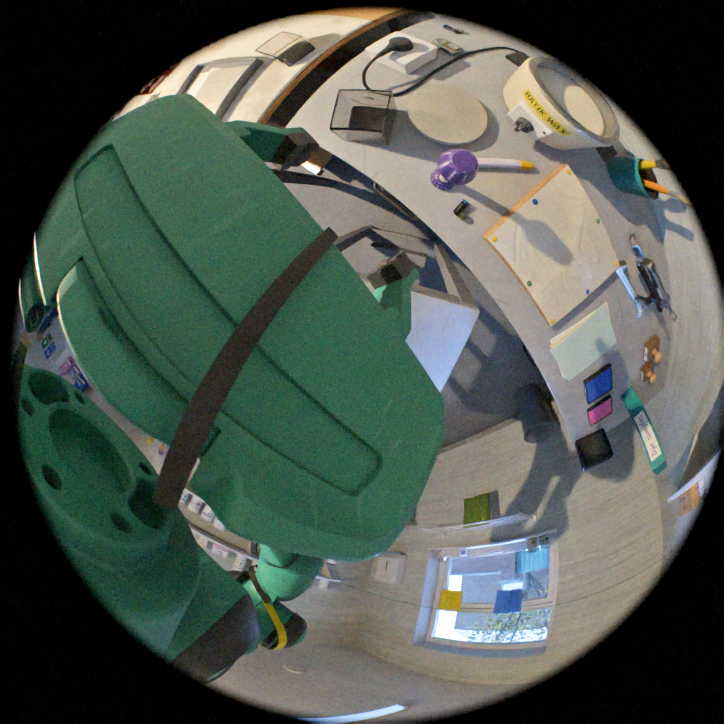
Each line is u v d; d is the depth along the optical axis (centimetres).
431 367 48.4
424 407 8.1
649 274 18.3
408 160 25.0
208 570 6.4
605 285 27.0
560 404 51.2
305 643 83.7
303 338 5.0
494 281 35.7
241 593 6.5
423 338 43.9
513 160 19.2
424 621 101.7
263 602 20.9
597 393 43.4
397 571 152.1
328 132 22.6
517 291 35.6
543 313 34.4
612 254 20.8
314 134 22.9
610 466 78.5
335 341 5.6
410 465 7.2
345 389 5.8
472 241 32.1
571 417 53.6
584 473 95.3
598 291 28.6
